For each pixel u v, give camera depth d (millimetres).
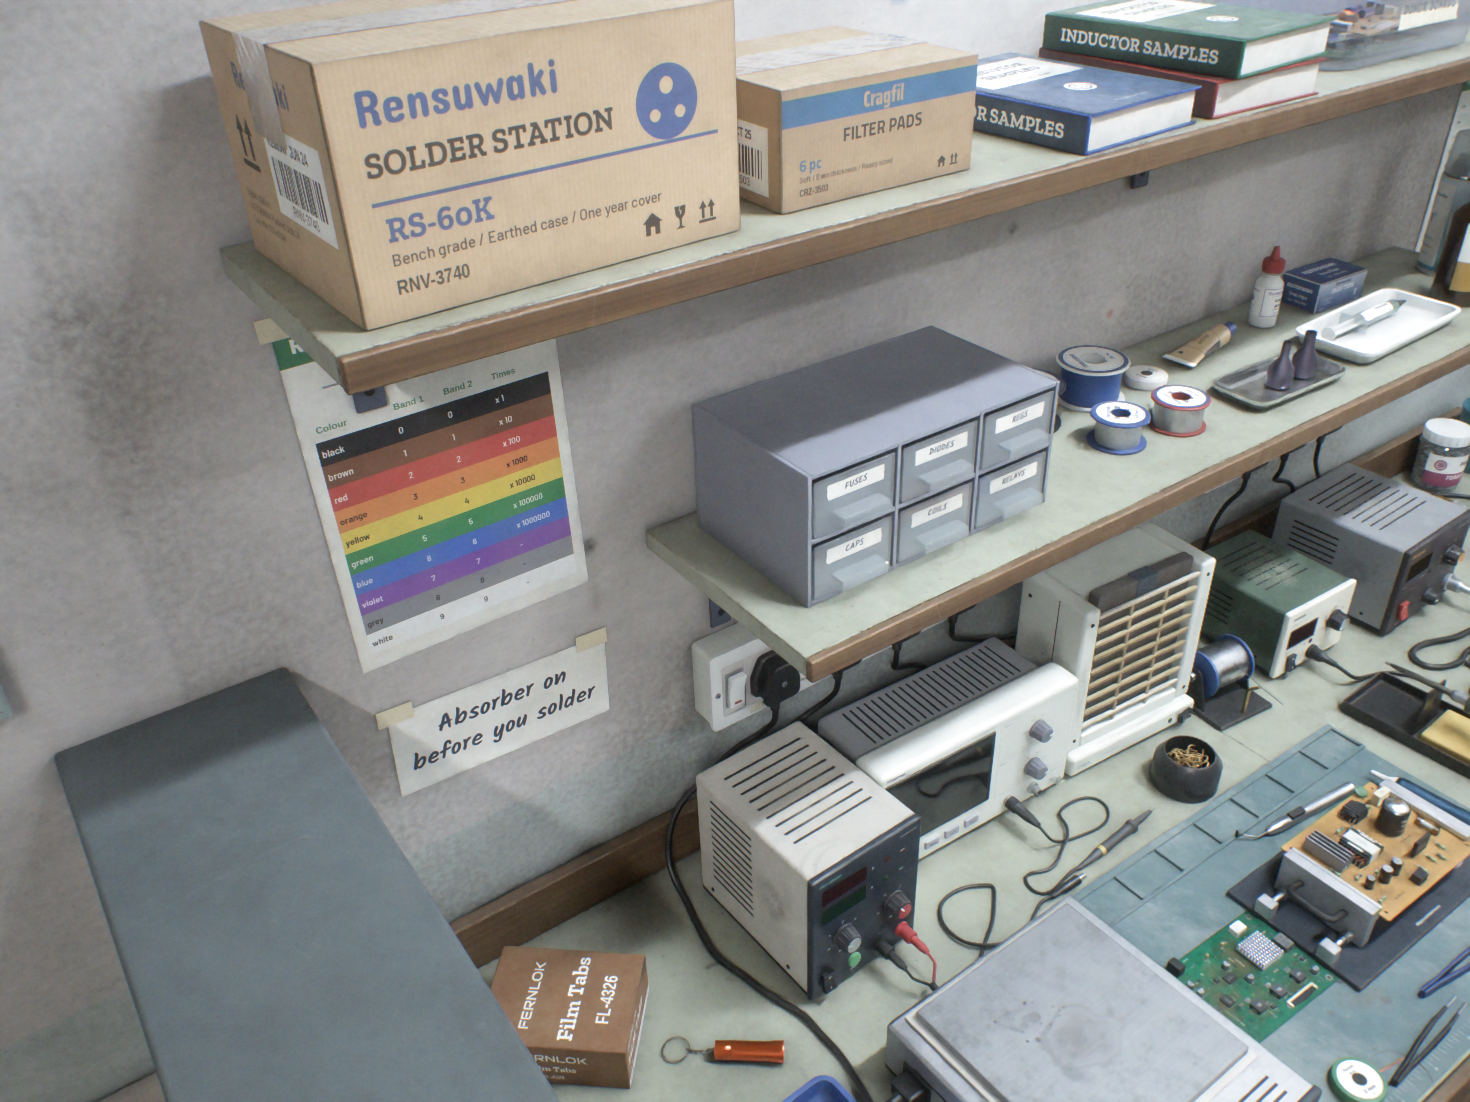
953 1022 977
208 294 751
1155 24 954
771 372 1047
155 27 673
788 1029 1067
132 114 685
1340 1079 996
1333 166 1414
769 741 1150
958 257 1119
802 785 1098
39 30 643
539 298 649
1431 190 1571
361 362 594
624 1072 1010
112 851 741
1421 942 1120
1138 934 1138
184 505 800
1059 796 1296
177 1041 627
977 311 1166
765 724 1253
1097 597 1223
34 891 857
